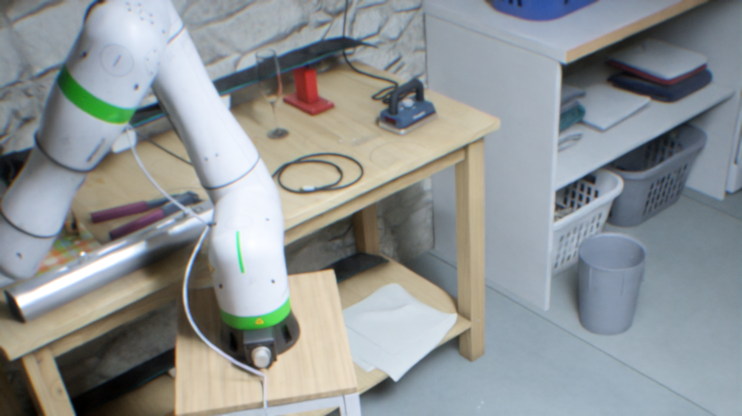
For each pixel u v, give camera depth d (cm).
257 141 250.7
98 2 146.2
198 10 247.5
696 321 319.0
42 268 208.2
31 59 224.1
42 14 221.0
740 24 334.3
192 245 213.5
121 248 203.0
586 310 311.9
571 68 364.0
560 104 306.2
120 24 140.8
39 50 224.4
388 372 278.9
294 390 173.9
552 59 269.3
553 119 280.1
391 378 302.0
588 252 312.6
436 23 297.6
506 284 334.8
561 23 279.0
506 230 320.6
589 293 306.1
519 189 305.9
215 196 180.3
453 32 293.8
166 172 239.6
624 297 304.0
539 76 276.1
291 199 227.4
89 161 154.8
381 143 247.5
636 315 322.5
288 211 223.2
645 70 339.7
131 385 269.6
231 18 255.2
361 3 282.3
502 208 316.7
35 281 194.7
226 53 259.2
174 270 206.2
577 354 308.0
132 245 203.8
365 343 288.9
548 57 269.8
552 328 318.6
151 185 234.8
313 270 320.7
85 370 276.3
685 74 341.0
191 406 171.5
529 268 321.2
